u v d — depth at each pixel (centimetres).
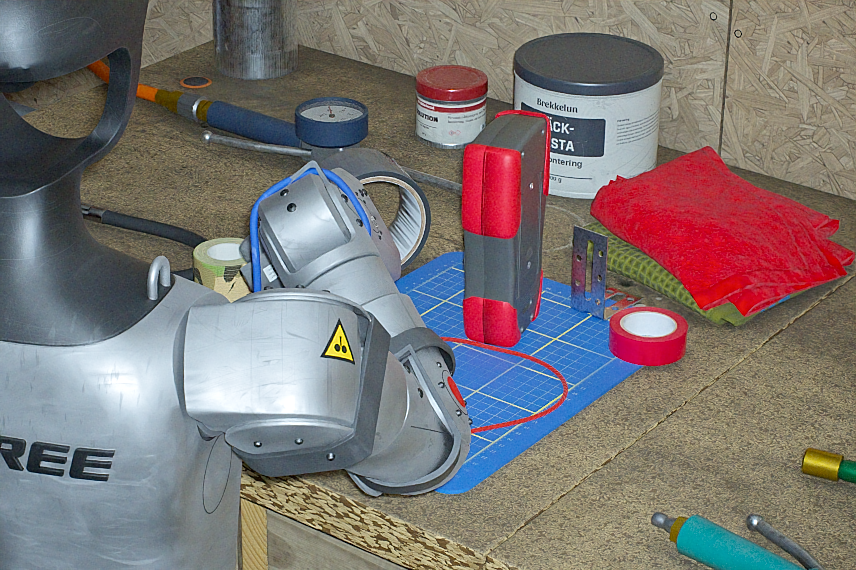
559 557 134.4
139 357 107.3
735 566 131.0
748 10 184.5
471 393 152.2
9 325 107.5
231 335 108.7
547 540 136.1
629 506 139.9
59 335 107.0
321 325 109.5
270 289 110.8
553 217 179.8
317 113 188.4
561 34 189.3
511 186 151.1
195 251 161.3
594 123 180.3
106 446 107.6
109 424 107.2
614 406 151.5
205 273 159.8
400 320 128.8
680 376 155.6
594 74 181.0
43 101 243.5
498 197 151.4
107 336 107.2
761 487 142.2
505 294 155.7
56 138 114.5
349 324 111.0
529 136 152.9
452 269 169.9
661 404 151.9
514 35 200.4
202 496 112.9
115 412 107.0
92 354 106.9
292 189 132.1
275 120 191.5
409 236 169.3
